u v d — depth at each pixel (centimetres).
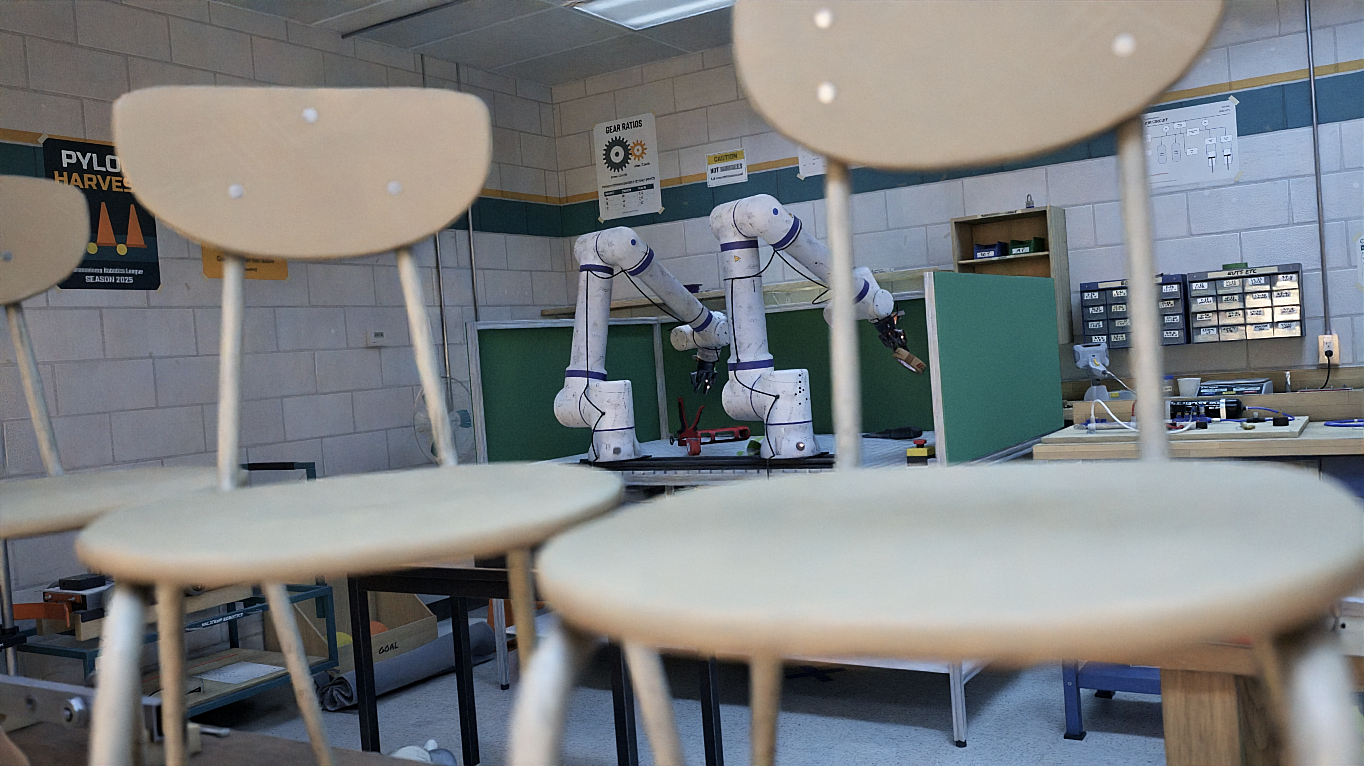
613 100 661.9
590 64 640.6
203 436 473.8
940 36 80.4
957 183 559.6
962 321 360.2
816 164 597.6
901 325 486.6
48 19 427.4
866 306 404.3
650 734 75.1
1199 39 72.8
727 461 386.5
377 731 327.8
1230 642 38.5
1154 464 68.6
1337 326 479.1
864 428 498.8
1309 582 39.0
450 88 610.5
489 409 454.2
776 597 43.9
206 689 408.8
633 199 658.4
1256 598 38.5
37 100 422.3
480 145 112.0
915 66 80.8
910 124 80.6
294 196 106.9
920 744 353.3
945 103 79.9
